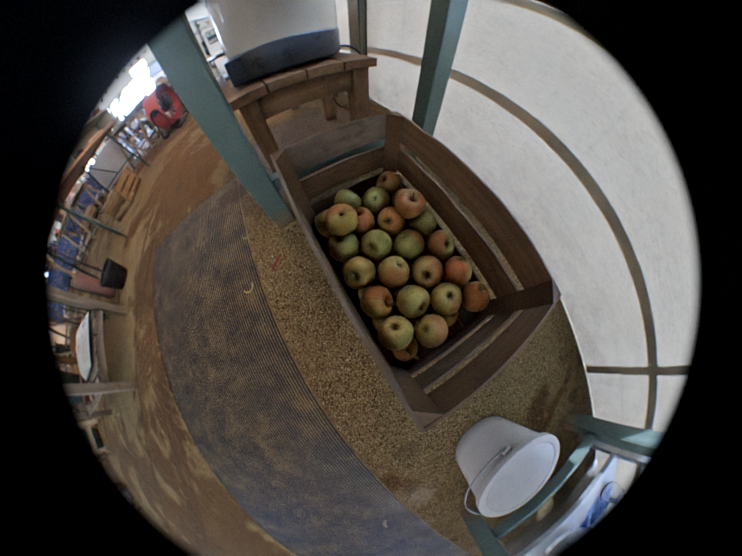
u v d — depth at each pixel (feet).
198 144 2.469
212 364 1.331
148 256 1.665
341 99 2.547
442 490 1.015
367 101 1.414
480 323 1.226
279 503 0.916
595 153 0.529
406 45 1.144
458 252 1.381
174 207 1.906
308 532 0.774
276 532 0.706
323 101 1.903
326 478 1.081
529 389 1.281
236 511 0.744
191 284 1.547
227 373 1.320
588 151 0.579
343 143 1.073
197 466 0.903
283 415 1.250
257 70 0.695
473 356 1.400
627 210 0.469
